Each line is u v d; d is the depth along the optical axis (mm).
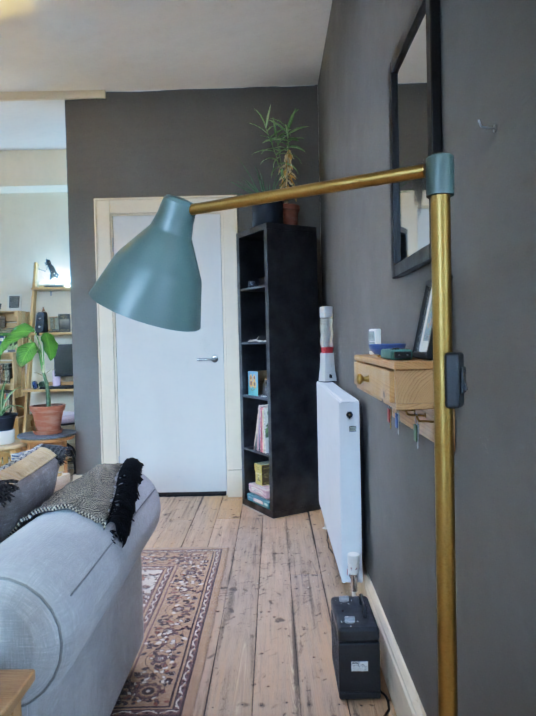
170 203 773
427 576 1374
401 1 1503
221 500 3991
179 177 4052
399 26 1532
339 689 1747
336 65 2921
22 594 1060
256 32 3320
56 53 3497
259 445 3688
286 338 3577
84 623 1151
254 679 1875
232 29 3280
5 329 5241
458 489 1127
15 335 3878
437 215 621
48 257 5395
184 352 4086
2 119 4406
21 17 3105
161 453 4105
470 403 1047
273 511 3541
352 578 2162
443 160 613
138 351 4089
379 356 1398
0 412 3849
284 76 3885
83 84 3927
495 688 956
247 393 3854
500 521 919
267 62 3682
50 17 3110
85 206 4063
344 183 673
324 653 2019
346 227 2682
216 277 4070
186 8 3060
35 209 5385
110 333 4066
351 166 2476
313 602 2413
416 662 1504
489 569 971
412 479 1503
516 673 870
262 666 1948
